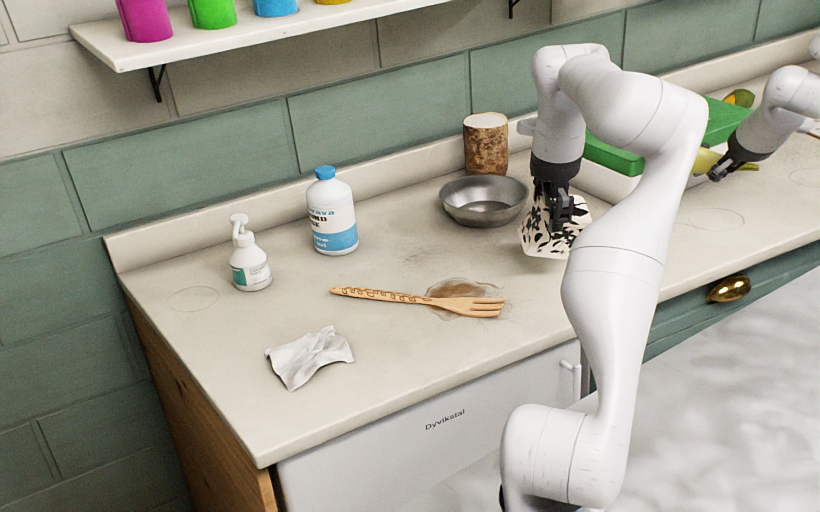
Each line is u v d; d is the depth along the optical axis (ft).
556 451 2.748
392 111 6.198
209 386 4.709
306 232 6.022
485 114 6.263
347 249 5.719
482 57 6.350
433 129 6.451
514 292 5.265
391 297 5.235
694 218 5.865
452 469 5.205
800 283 5.116
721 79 7.595
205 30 4.708
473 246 5.735
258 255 5.352
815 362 4.537
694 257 5.471
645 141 3.243
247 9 4.989
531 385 5.186
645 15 6.912
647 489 3.893
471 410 5.027
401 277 5.477
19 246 5.381
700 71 7.421
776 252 5.585
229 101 5.566
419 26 5.972
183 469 6.772
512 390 5.122
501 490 3.042
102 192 5.458
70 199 5.397
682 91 3.257
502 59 6.446
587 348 2.961
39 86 4.988
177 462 6.820
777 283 6.030
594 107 3.333
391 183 6.416
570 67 3.922
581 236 3.099
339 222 5.580
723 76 7.588
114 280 5.792
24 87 4.954
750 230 5.698
